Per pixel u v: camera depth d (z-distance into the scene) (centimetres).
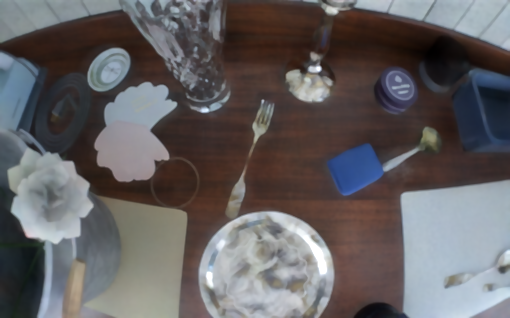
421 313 37.4
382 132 46.5
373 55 50.9
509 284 36.8
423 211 42.3
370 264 40.6
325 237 42.0
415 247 40.7
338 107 47.8
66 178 15.9
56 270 21.2
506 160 44.7
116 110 47.3
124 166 43.1
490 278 37.9
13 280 29.8
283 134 46.6
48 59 52.7
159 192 44.2
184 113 47.8
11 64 43.2
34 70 48.4
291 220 41.7
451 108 47.9
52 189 14.8
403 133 46.5
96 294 34.4
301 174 44.8
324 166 45.1
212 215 43.2
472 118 41.0
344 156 44.1
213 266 40.7
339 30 48.4
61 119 48.2
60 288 21.9
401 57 51.0
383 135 46.4
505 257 38.3
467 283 38.1
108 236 36.6
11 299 26.2
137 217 42.9
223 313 38.4
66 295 19.9
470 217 41.6
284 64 50.2
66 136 46.9
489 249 39.5
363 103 48.0
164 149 46.1
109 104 48.3
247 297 39.4
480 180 43.7
